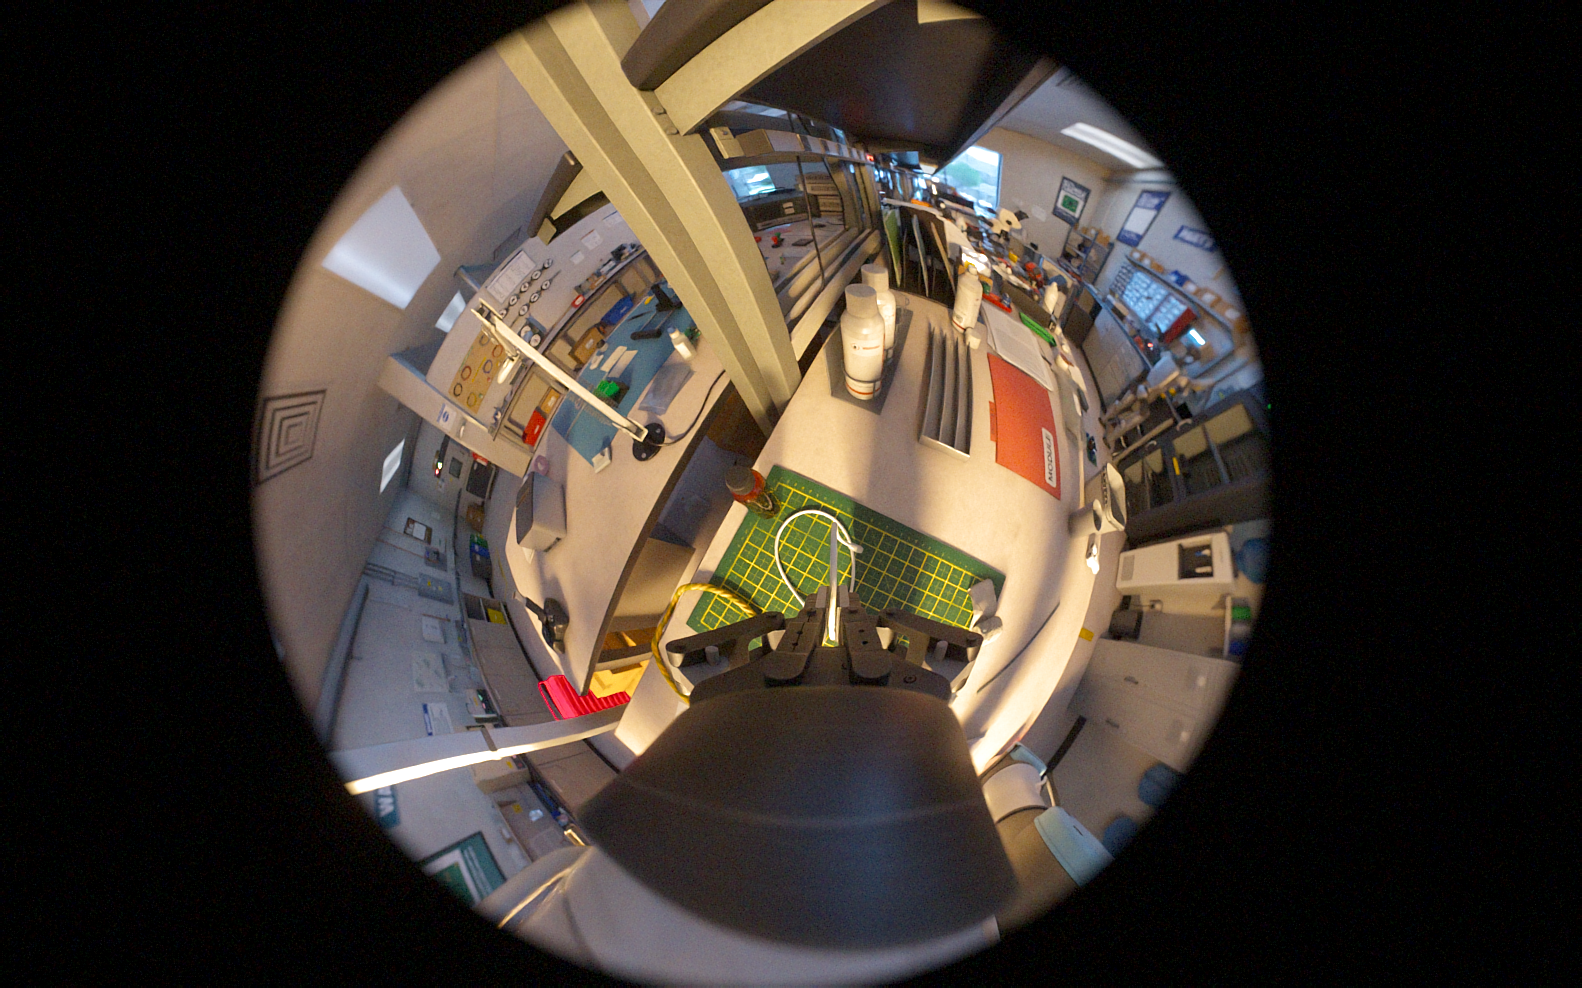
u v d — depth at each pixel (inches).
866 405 16.53
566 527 21.68
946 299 17.10
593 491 21.66
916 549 12.95
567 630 17.98
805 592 14.07
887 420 15.91
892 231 14.26
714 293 12.50
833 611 5.86
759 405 22.57
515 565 24.28
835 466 16.00
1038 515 10.09
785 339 14.71
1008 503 11.50
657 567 32.98
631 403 23.68
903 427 15.44
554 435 28.39
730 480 11.82
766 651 4.40
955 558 11.94
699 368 22.32
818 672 2.74
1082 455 8.22
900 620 3.67
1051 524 9.26
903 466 14.73
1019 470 11.52
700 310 13.15
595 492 21.52
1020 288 11.55
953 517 12.80
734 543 16.17
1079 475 8.24
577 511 21.70
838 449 16.28
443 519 65.69
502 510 94.56
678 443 20.06
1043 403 11.36
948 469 13.72
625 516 19.48
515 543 25.55
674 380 22.81
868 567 13.51
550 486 21.62
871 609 12.67
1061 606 6.38
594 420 25.19
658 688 14.13
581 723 11.90
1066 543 7.92
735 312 12.25
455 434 39.64
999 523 11.45
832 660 2.98
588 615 17.74
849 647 2.93
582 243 51.84
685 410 21.01
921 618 3.52
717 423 43.18
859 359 13.31
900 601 12.30
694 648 3.40
